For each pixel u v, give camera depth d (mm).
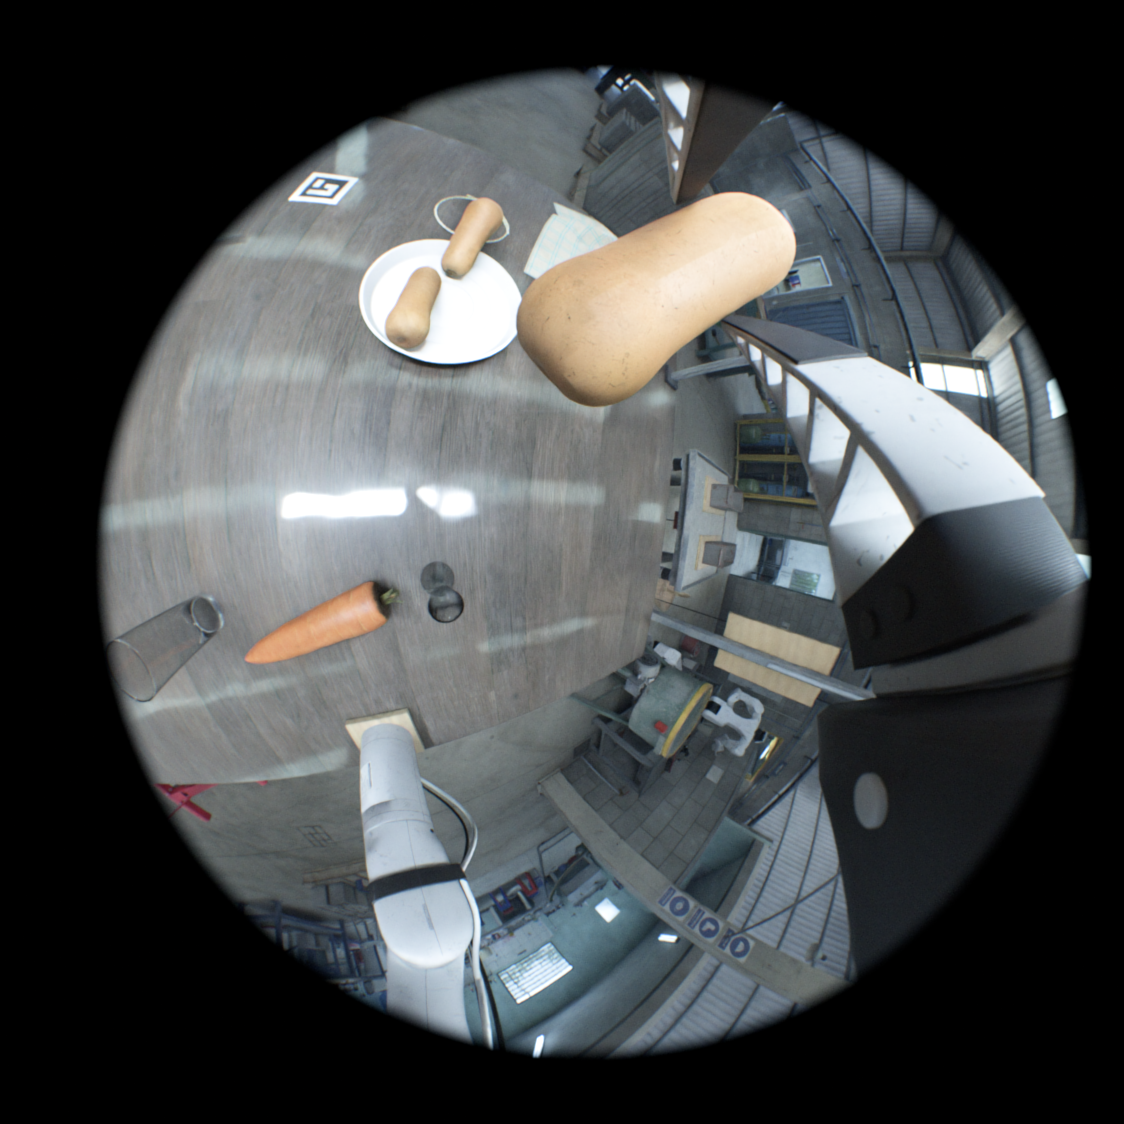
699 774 1870
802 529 3041
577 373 58
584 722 2007
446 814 1092
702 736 2409
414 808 149
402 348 174
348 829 525
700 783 1756
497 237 164
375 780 152
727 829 2344
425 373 210
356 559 212
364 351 146
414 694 287
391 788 153
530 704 462
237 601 95
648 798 1651
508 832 1634
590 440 421
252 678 103
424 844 112
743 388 3380
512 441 324
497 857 1599
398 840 99
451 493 284
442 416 245
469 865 1297
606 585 543
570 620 490
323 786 496
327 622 162
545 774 1807
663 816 1441
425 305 142
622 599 597
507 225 156
